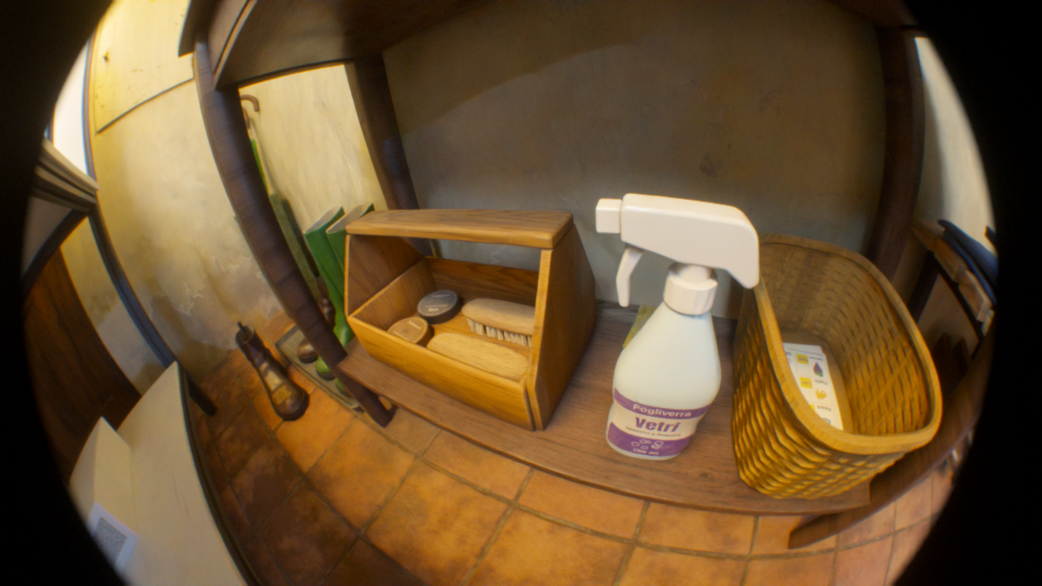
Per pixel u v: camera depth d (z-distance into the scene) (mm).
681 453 242
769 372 169
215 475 408
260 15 114
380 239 443
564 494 395
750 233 117
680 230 134
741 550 222
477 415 336
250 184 278
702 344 162
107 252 255
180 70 399
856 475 85
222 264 817
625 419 226
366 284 433
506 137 434
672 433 210
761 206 305
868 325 180
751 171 289
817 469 108
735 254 127
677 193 363
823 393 211
